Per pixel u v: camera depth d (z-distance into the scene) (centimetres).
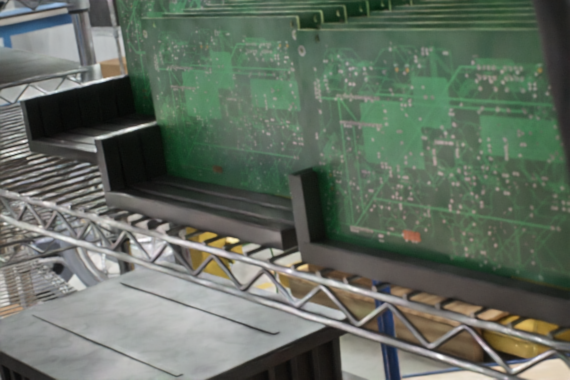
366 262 64.5
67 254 371.0
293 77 75.6
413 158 61.3
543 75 53.0
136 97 122.5
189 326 134.7
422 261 62.0
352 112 64.3
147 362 125.3
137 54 120.1
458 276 59.0
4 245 169.4
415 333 61.8
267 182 81.0
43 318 144.6
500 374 57.3
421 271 61.0
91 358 129.3
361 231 66.2
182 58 86.0
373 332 64.9
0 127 137.7
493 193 57.3
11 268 259.5
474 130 57.2
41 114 116.7
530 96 53.9
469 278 58.4
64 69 173.5
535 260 56.2
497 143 56.2
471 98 56.9
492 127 56.2
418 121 60.3
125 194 87.3
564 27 36.7
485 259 58.9
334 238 68.4
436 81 58.5
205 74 84.0
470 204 58.7
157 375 121.8
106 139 88.3
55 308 148.3
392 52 60.5
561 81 37.0
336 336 129.9
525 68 53.7
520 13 60.8
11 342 138.3
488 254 58.6
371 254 64.5
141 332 135.1
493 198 57.4
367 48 62.0
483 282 57.6
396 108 61.3
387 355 181.5
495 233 57.9
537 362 55.0
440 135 59.2
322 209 68.6
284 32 75.1
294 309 70.5
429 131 59.8
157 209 83.7
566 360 53.5
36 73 174.1
